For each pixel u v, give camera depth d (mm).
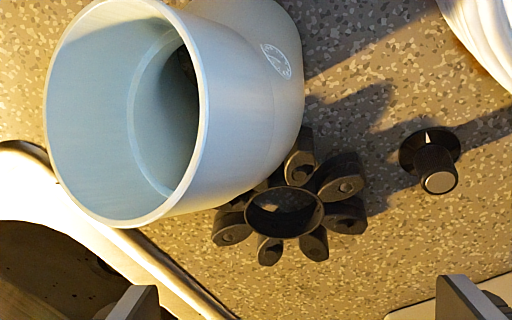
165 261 326
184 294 346
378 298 346
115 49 167
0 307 609
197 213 299
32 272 622
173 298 352
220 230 274
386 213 292
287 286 341
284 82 166
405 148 258
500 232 299
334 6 214
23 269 619
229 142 134
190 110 226
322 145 262
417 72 232
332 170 253
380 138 258
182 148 204
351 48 226
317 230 280
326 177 253
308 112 249
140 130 186
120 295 644
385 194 283
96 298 651
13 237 580
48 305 667
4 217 306
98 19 150
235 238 278
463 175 271
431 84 236
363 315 360
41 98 251
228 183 146
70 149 162
